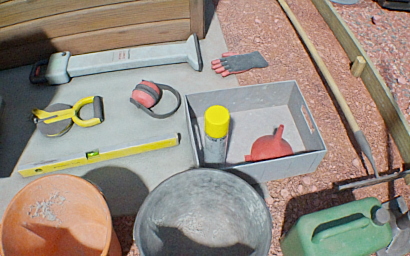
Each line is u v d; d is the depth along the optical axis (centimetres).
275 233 92.7
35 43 128.1
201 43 141.8
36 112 116.2
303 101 103.3
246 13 156.1
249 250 79.1
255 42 142.3
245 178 96.3
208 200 86.1
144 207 70.4
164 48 131.9
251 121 114.8
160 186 73.4
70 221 91.3
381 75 123.0
